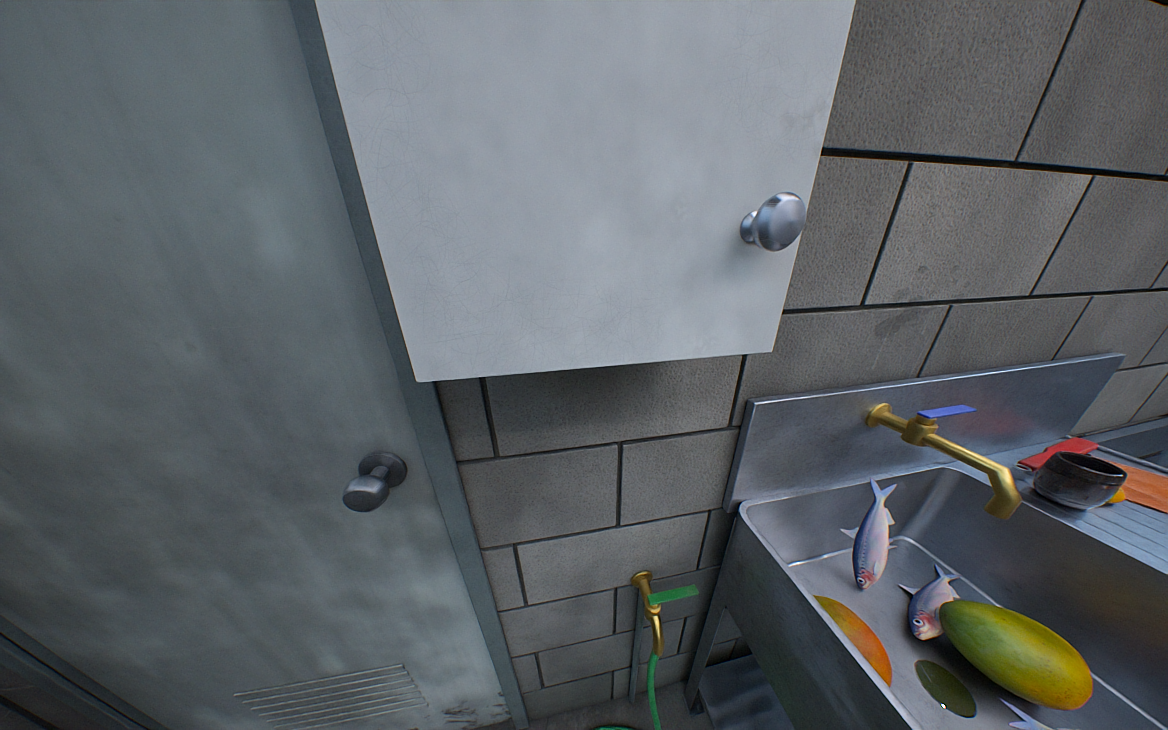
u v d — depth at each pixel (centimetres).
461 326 18.5
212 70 22.5
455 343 18.8
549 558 51.9
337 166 24.9
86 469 32.6
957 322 47.3
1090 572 42.1
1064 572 44.6
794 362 44.1
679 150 16.8
